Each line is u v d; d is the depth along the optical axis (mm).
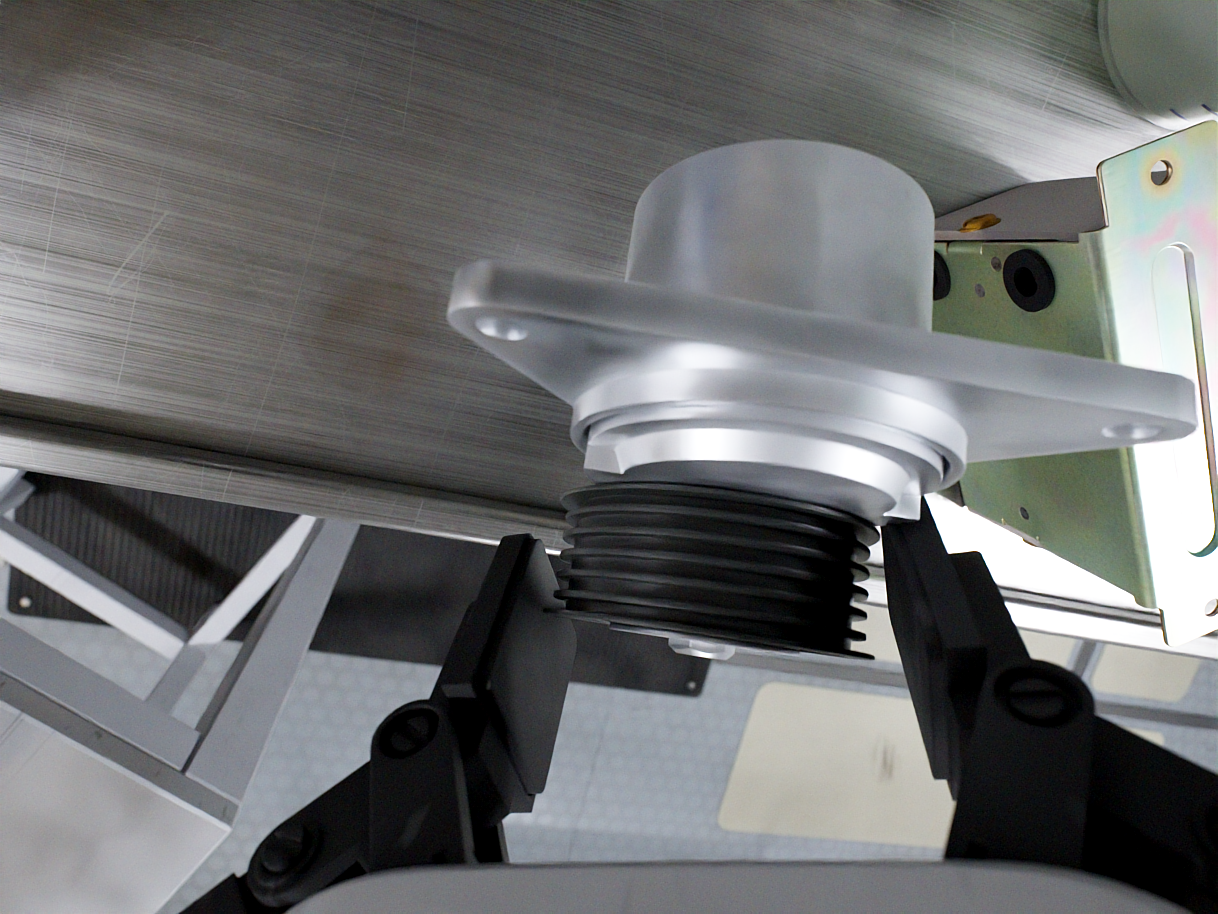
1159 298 169
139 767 335
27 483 989
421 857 92
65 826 329
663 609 115
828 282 99
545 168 212
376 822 98
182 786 343
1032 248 180
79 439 200
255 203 202
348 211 207
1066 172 239
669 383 95
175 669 916
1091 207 183
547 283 85
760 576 115
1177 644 194
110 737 336
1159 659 1434
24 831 327
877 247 102
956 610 102
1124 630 275
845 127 224
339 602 1127
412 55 200
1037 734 86
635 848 1338
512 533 225
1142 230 162
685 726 1291
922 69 223
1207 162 161
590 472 118
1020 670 95
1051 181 226
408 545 1124
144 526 1052
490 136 208
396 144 204
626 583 119
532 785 126
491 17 201
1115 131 239
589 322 84
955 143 231
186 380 210
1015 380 86
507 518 224
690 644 131
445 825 95
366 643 1152
